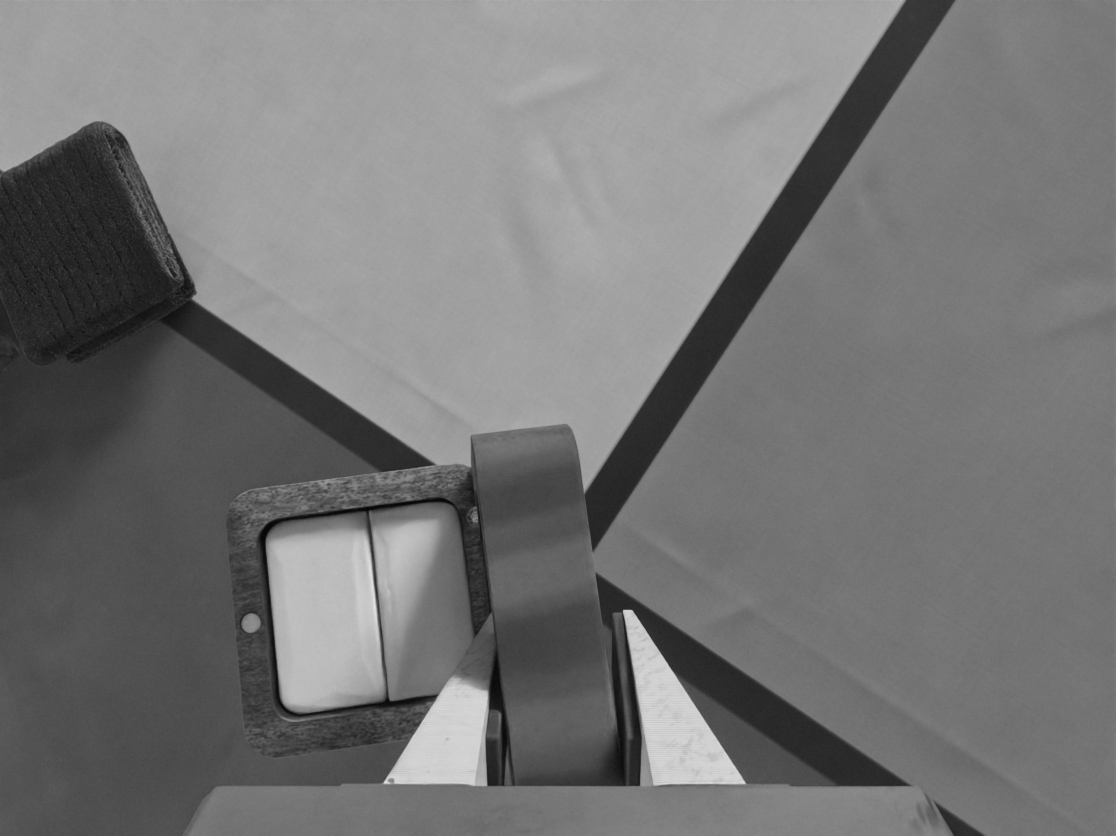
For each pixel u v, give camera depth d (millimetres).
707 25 373
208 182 415
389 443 399
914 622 358
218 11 414
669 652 376
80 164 389
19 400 434
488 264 390
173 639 419
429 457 396
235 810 64
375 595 171
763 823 62
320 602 168
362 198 401
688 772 94
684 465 375
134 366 422
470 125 392
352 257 402
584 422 383
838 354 364
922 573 358
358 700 167
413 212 397
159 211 411
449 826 62
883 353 360
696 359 374
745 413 370
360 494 169
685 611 375
